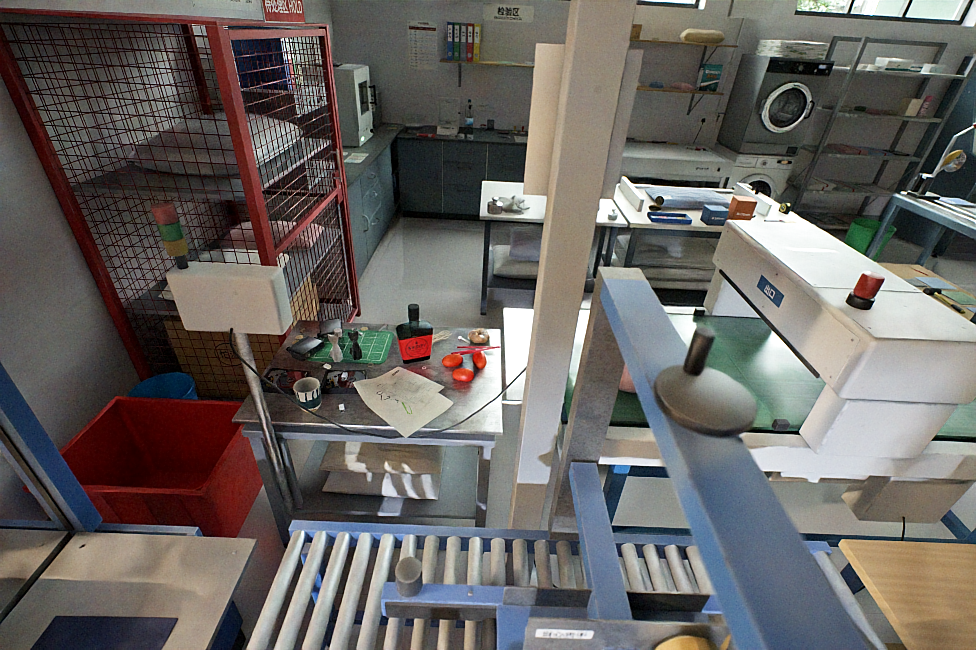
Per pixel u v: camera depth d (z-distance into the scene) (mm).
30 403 1687
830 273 1536
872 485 1690
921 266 4086
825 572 1244
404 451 1712
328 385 1619
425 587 1060
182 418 1960
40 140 1629
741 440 512
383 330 1932
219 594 1105
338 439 1505
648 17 4570
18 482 1657
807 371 1784
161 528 1258
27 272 1653
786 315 1541
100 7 1903
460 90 4935
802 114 4417
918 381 1263
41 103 1674
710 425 481
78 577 1120
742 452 497
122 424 1937
